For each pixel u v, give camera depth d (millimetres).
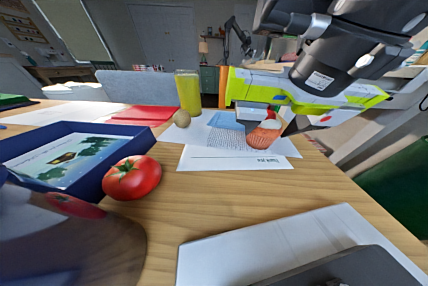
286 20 64
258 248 87
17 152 158
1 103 347
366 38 57
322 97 91
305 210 124
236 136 248
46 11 2002
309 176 163
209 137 240
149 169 115
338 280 64
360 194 143
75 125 204
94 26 2748
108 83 449
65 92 618
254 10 2412
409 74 359
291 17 63
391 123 528
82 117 297
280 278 68
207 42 2965
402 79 404
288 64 445
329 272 69
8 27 1656
